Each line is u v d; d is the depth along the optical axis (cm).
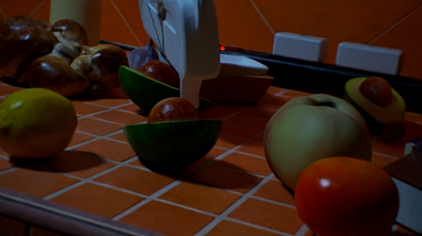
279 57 97.3
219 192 47.3
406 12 100.1
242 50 100.2
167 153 48.2
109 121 63.8
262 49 110.0
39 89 48.8
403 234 43.8
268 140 48.6
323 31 105.5
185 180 49.2
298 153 45.3
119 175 48.3
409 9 99.9
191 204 44.2
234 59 86.3
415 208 43.5
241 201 46.2
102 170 48.9
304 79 94.0
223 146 59.9
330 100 48.4
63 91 70.0
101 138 57.4
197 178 49.8
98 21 92.5
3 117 46.3
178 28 58.0
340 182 38.3
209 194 46.6
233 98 79.4
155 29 65.0
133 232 38.6
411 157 43.5
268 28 109.0
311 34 106.3
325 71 92.7
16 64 72.6
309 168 40.6
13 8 128.4
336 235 38.5
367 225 38.0
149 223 40.1
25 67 72.7
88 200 42.5
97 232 39.1
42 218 40.5
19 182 44.2
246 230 40.9
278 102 84.5
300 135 45.3
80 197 42.9
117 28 120.1
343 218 37.9
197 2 56.0
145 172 49.7
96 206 41.7
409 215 43.9
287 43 94.8
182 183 48.3
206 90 77.7
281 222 43.1
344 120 45.3
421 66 100.5
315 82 93.4
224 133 65.0
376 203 37.9
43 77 69.4
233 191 48.1
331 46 105.4
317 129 44.8
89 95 74.6
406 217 44.2
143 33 118.2
